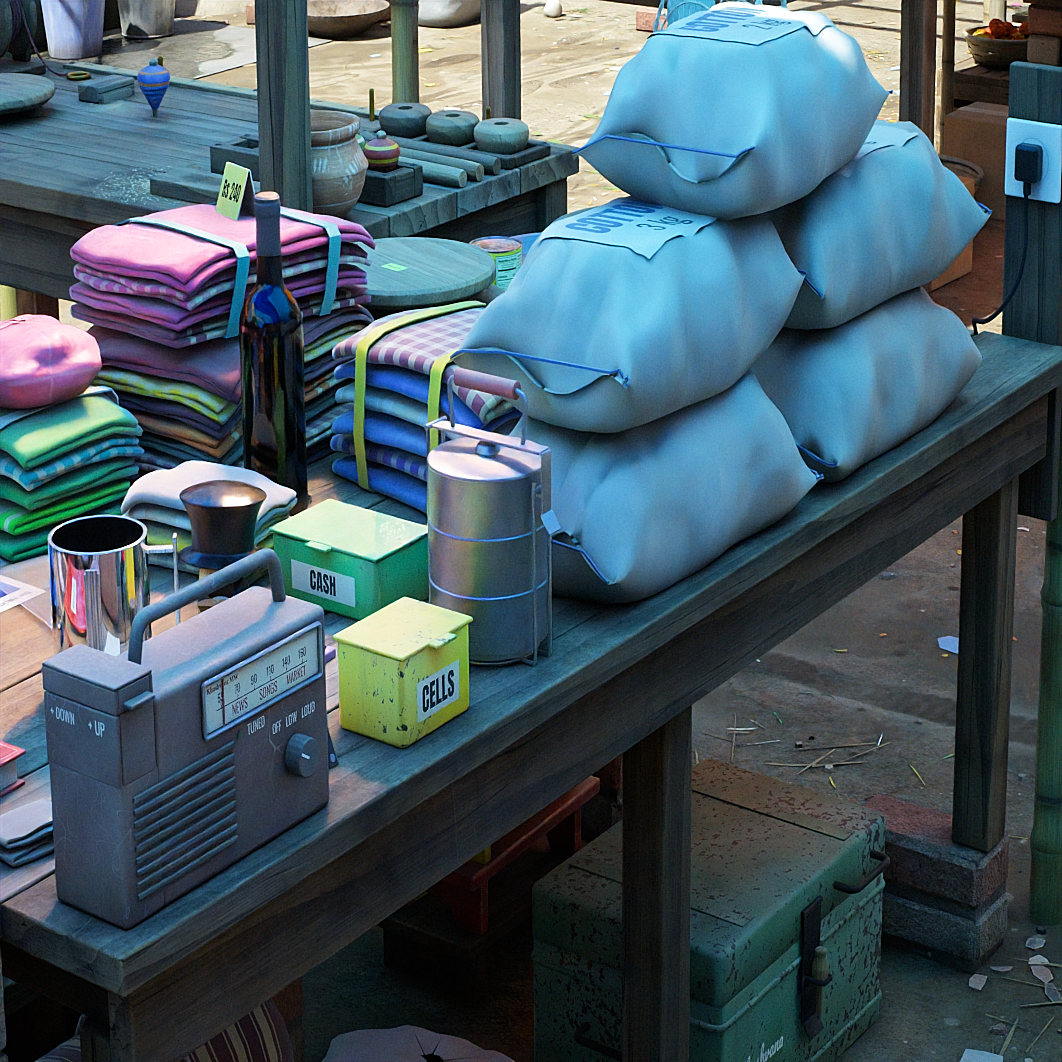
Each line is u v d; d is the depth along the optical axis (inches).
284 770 90.75
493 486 101.73
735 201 111.77
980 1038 140.03
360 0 405.57
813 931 133.29
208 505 105.50
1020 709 177.48
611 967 130.50
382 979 146.71
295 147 141.92
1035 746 172.23
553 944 132.52
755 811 139.72
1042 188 139.47
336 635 98.14
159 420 121.63
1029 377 136.33
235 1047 126.17
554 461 109.41
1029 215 140.69
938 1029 140.95
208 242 120.61
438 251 137.55
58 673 84.65
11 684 103.13
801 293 119.33
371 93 171.08
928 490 129.73
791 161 113.73
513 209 161.18
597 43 389.84
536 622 103.42
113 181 157.89
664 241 109.03
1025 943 149.05
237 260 119.32
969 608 142.51
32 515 115.16
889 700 179.15
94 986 88.84
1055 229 139.90
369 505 120.62
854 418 121.02
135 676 83.92
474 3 405.30
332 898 93.91
